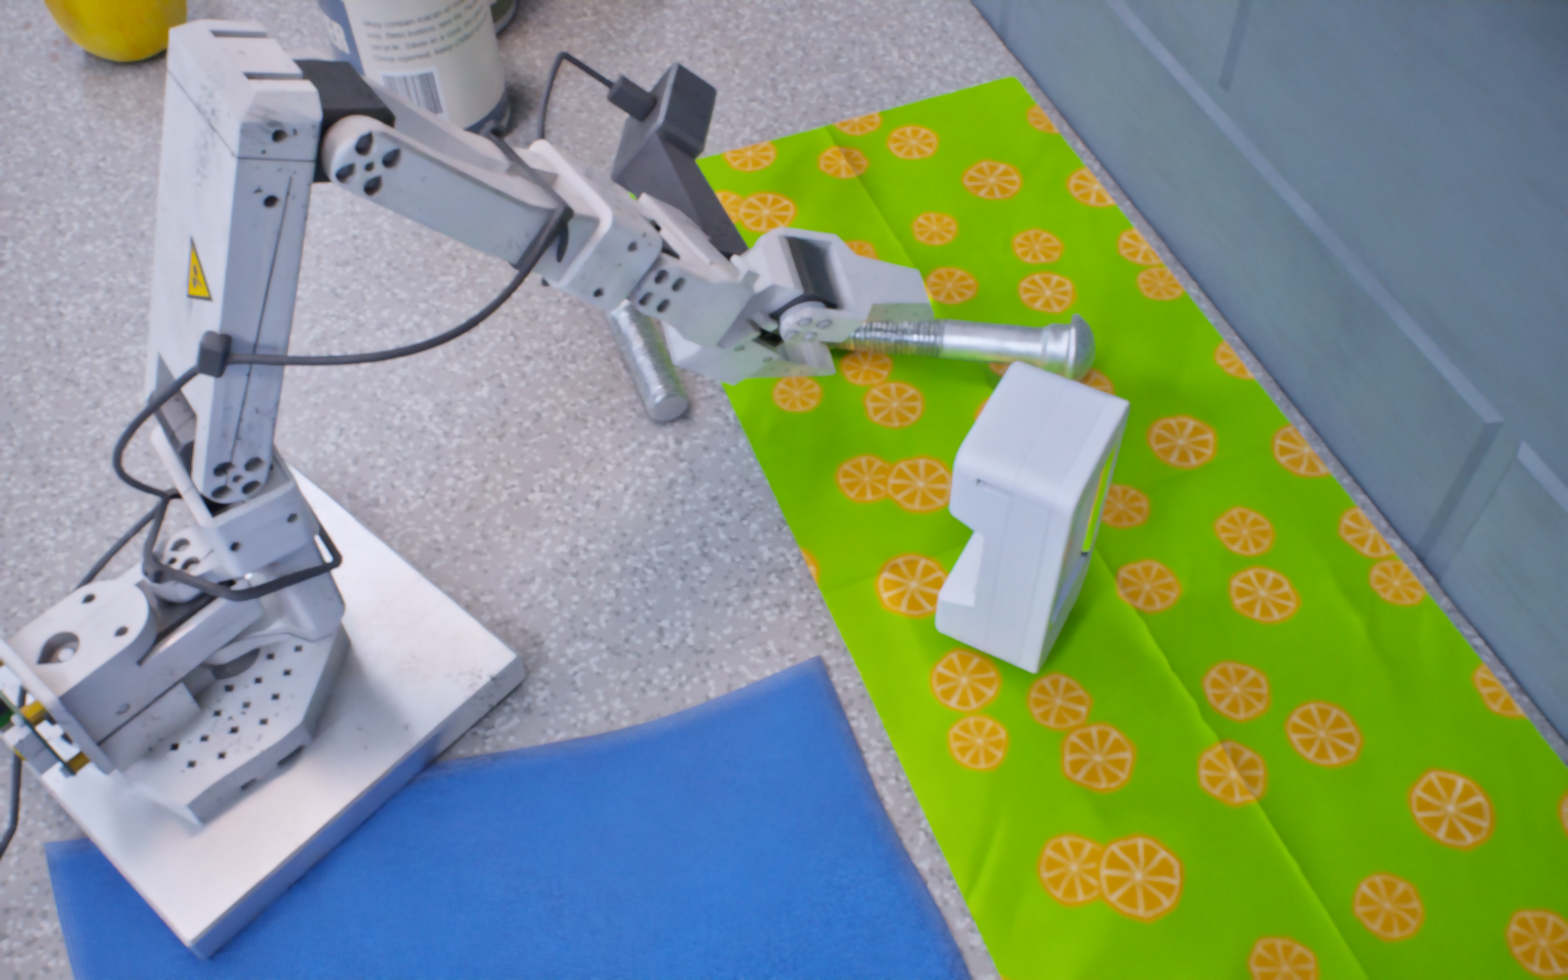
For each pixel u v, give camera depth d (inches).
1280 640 23.24
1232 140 25.90
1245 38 24.87
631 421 26.25
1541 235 19.67
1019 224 29.29
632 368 26.24
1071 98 31.09
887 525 24.72
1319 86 23.15
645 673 23.03
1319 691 22.67
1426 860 20.95
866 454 25.68
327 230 29.46
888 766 21.99
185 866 20.35
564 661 23.19
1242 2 24.45
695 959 20.18
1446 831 21.22
